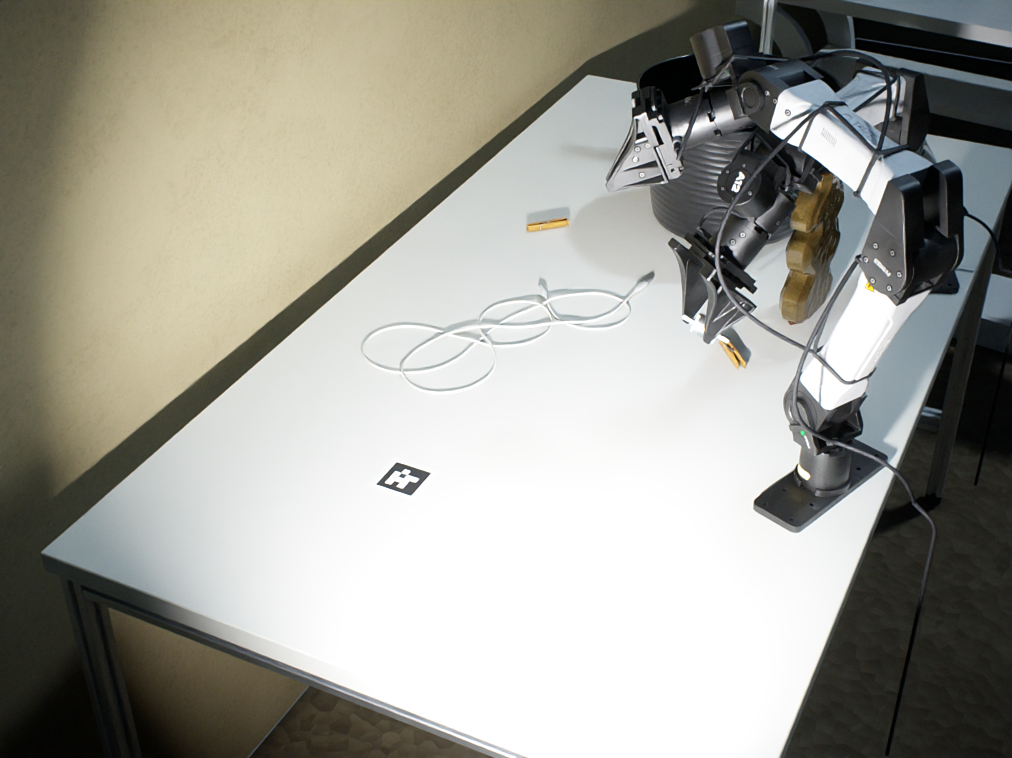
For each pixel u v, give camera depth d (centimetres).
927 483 291.2
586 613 151.7
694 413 183.1
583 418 182.3
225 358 201.2
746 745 136.0
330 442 178.4
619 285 211.4
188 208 184.6
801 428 162.5
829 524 163.9
